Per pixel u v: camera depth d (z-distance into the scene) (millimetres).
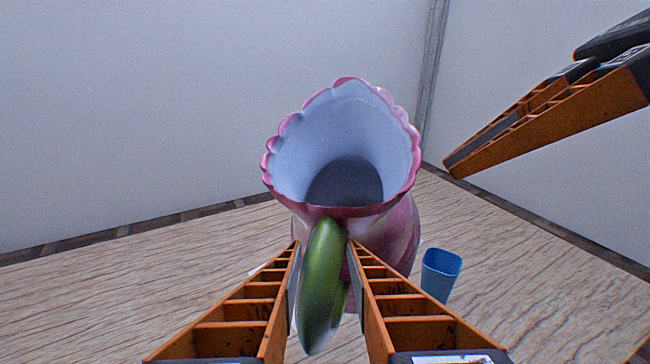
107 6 573
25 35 538
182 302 540
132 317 511
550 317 509
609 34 200
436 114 1045
